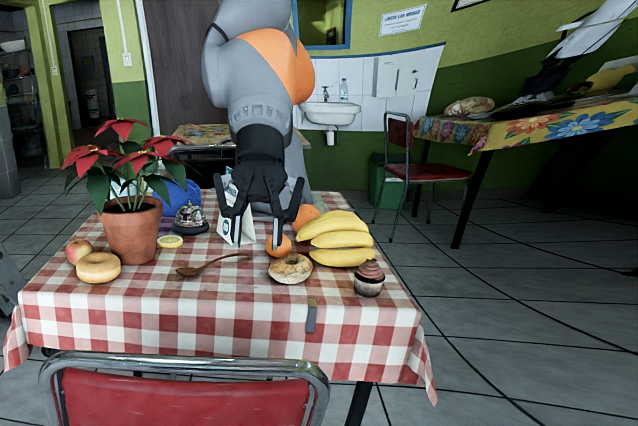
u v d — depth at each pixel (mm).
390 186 2930
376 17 2720
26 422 1718
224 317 800
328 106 2842
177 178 895
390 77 2741
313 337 733
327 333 717
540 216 2446
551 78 2156
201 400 553
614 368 1326
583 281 1771
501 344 1467
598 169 2455
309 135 3335
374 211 3024
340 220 823
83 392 628
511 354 1414
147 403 588
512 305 1672
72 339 964
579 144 2552
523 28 2504
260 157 573
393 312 644
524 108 1899
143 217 939
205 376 1762
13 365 1006
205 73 646
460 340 1523
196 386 555
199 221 1102
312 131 3308
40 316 977
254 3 628
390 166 2533
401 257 2273
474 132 2026
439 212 2785
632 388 1256
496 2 2497
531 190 2755
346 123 2860
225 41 679
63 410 1122
